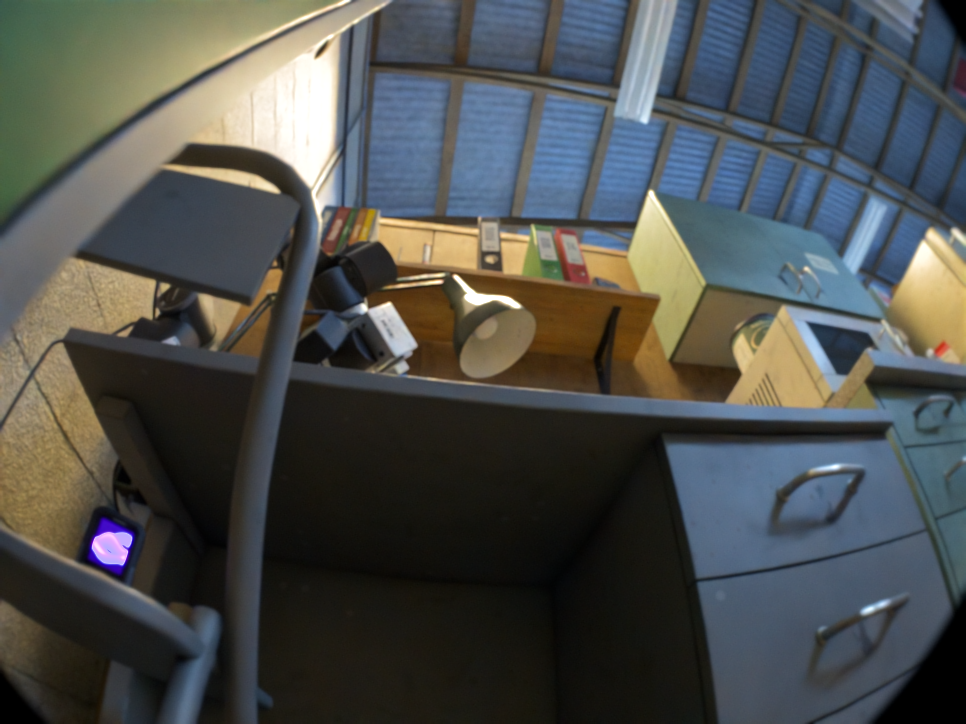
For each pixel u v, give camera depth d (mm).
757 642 326
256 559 270
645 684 402
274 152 1592
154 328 560
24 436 522
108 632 224
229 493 626
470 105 3563
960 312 1070
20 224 76
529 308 1386
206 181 354
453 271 1318
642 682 409
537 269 1434
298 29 239
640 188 4348
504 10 3128
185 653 207
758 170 4396
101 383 499
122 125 114
